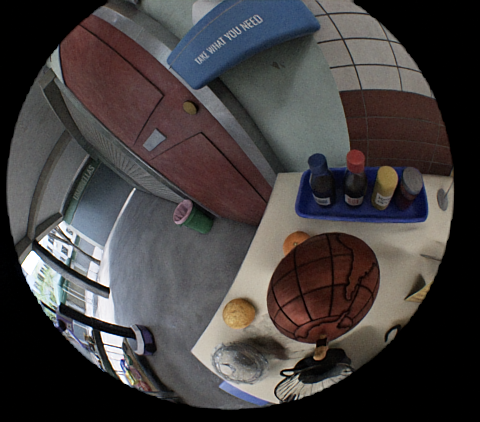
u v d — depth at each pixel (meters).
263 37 0.086
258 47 0.101
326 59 0.129
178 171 0.821
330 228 0.235
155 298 1.347
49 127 0.906
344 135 0.239
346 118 0.204
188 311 1.009
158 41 0.152
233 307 0.221
